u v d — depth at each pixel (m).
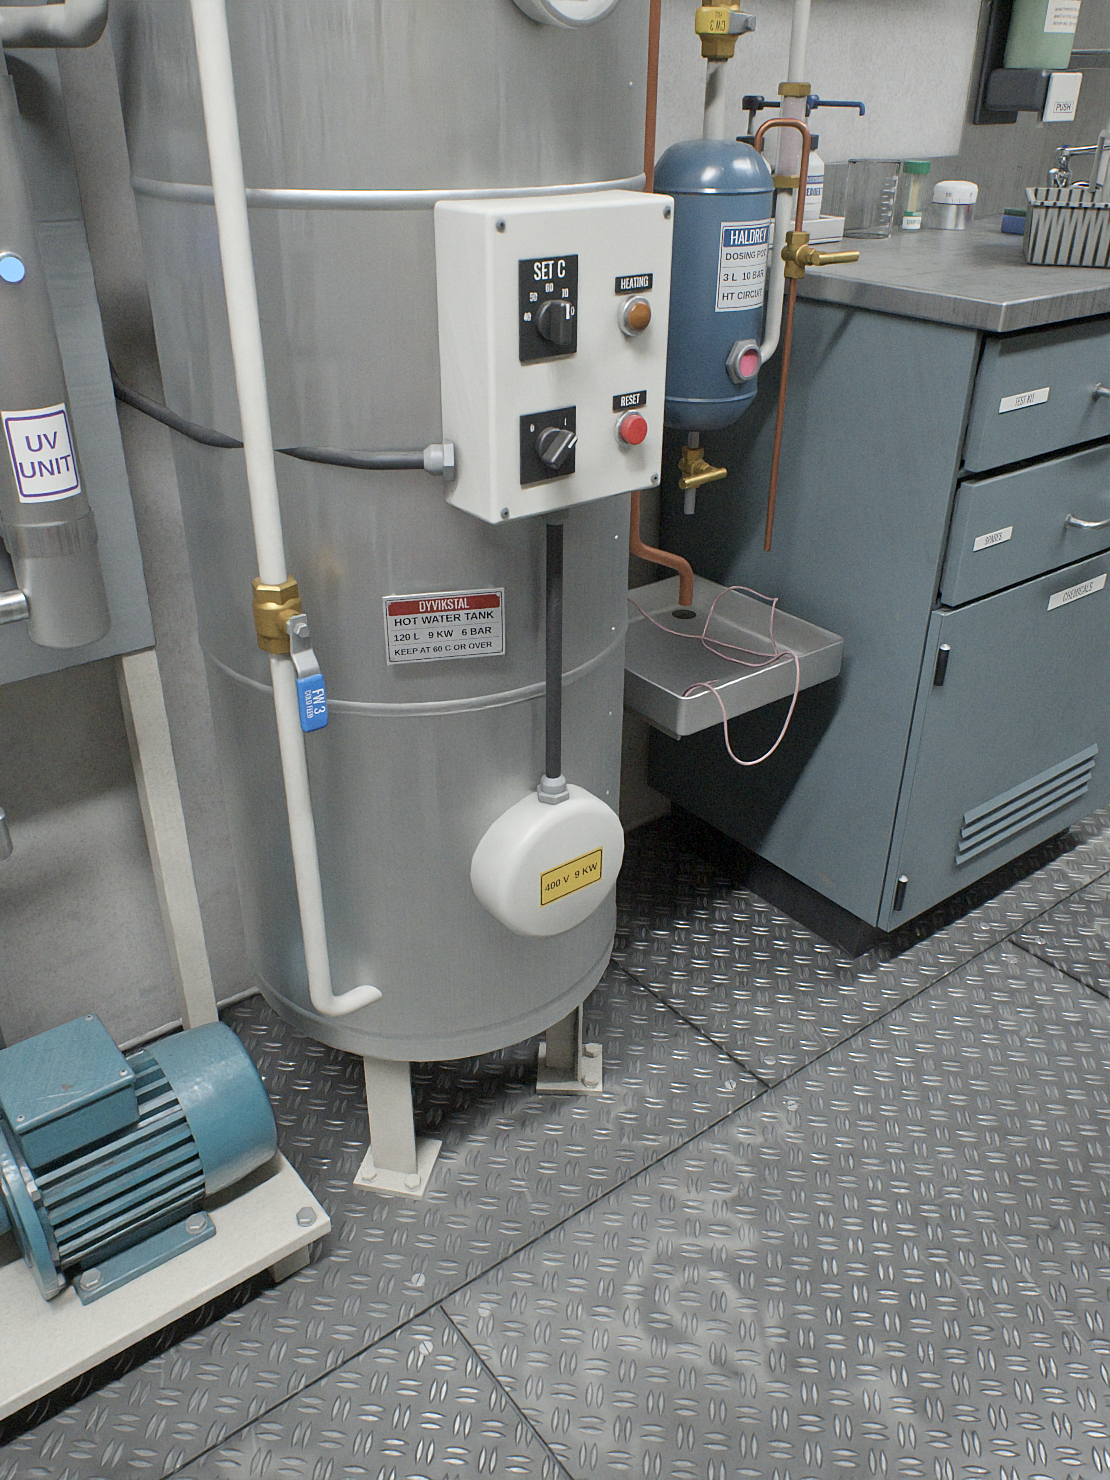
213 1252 1.193
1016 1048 1.555
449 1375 1.162
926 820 1.555
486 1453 1.096
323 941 1.116
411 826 1.091
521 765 1.095
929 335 1.293
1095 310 1.306
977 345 1.258
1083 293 1.280
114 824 1.397
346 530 0.956
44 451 0.920
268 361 0.905
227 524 1.002
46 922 1.393
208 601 1.076
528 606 1.024
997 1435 1.114
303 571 0.982
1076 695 1.680
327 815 1.098
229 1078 1.198
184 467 1.029
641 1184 1.362
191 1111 1.169
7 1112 1.071
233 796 1.187
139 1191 1.143
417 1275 1.256
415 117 0.816
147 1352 1.180
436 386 0.905
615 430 0.937
